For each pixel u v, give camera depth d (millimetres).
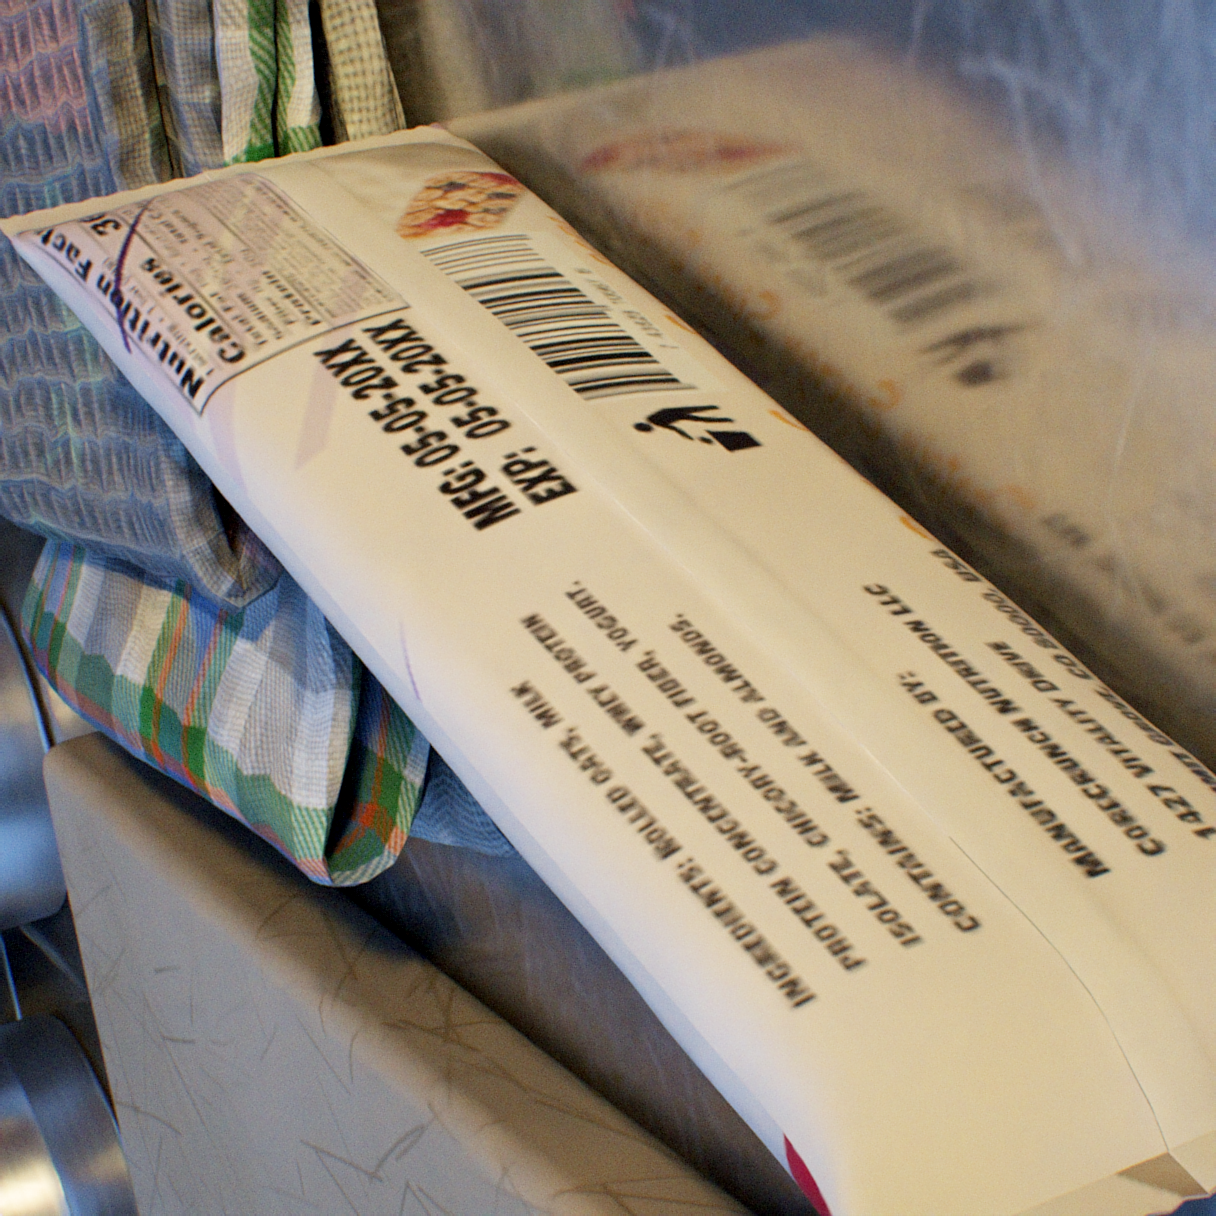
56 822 436
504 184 268
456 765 207
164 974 402
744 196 241
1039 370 210
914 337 224
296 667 304
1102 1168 172
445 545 217
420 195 263
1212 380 192
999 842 187
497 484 222
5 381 371
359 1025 337
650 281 260
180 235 258
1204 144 186
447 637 209
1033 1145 171
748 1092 177
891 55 216
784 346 241
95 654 368
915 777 193
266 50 283
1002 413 215
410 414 231
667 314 248
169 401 245
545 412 229
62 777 428
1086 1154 172
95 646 368
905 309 224
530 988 328
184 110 294
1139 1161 173
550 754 198
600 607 209
